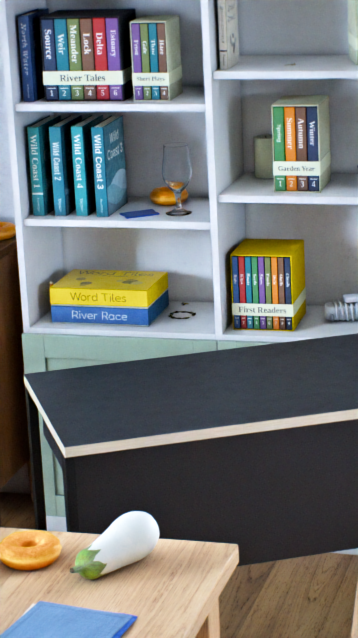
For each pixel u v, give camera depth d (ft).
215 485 11.365
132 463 11.183
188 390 11.922
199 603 8.755
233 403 11.621
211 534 11.451
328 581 14.640
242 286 14.692
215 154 14.301
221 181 14.516
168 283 15.746
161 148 15.397
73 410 11.644
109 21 14.392
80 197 14.910
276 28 14.807
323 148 14.379
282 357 12.520
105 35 14.438
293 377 12.078
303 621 13.954
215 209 14.402
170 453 11.228
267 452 11.392
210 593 8.884
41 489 12.560
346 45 14.684
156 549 9.413
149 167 15.479
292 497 11.522
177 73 14.642
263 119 15.066
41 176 14.925
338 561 15.011
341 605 14.197
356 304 14.829
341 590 14.463
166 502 11.312
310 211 15.186
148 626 8.539
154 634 8.453
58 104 14.568
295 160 14.289
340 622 13.907
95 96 14.609
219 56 14.320
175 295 15.760
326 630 13.786
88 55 14.522
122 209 15.118
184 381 12.111
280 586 14.593
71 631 8.494
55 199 14.965
